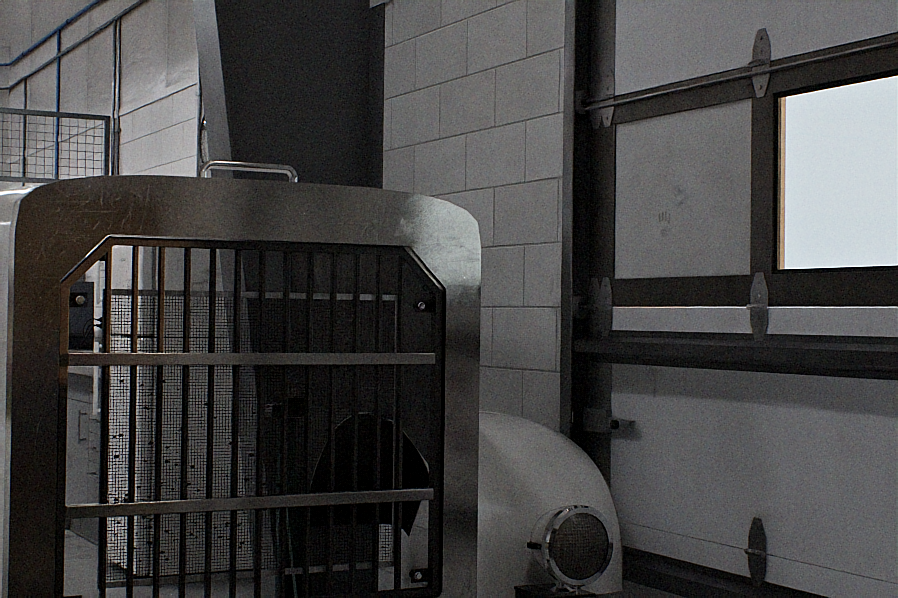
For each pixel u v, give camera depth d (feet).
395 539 11.228
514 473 12.795
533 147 15.451
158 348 10.345
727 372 12.274
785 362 11.414
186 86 25.991
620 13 13.781
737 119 12.248
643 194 13.422
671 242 13.031
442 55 17.344
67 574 21.597
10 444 9.807
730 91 12.306
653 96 13.193
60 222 9.968
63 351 10.003
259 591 10.665
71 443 25.257
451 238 11.381
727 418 12.263
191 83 25.740
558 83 15.036
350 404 11.105
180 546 10.422
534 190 15.416
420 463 16.484
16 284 9.827
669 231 13.060
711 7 12.562
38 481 9.884
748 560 11.968
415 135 17.940
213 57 17.961
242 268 17.875
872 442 10.776
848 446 10.995
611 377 13.787
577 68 14.387
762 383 11.876
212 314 10.516
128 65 29.537
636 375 13.435
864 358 10.614
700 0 12.701
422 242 11.262
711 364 12.450
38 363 9.891
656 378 13.160
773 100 11.837
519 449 13.126
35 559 9.870
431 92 17.580
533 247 15.411
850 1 11.067
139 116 28.759
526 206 15.555
